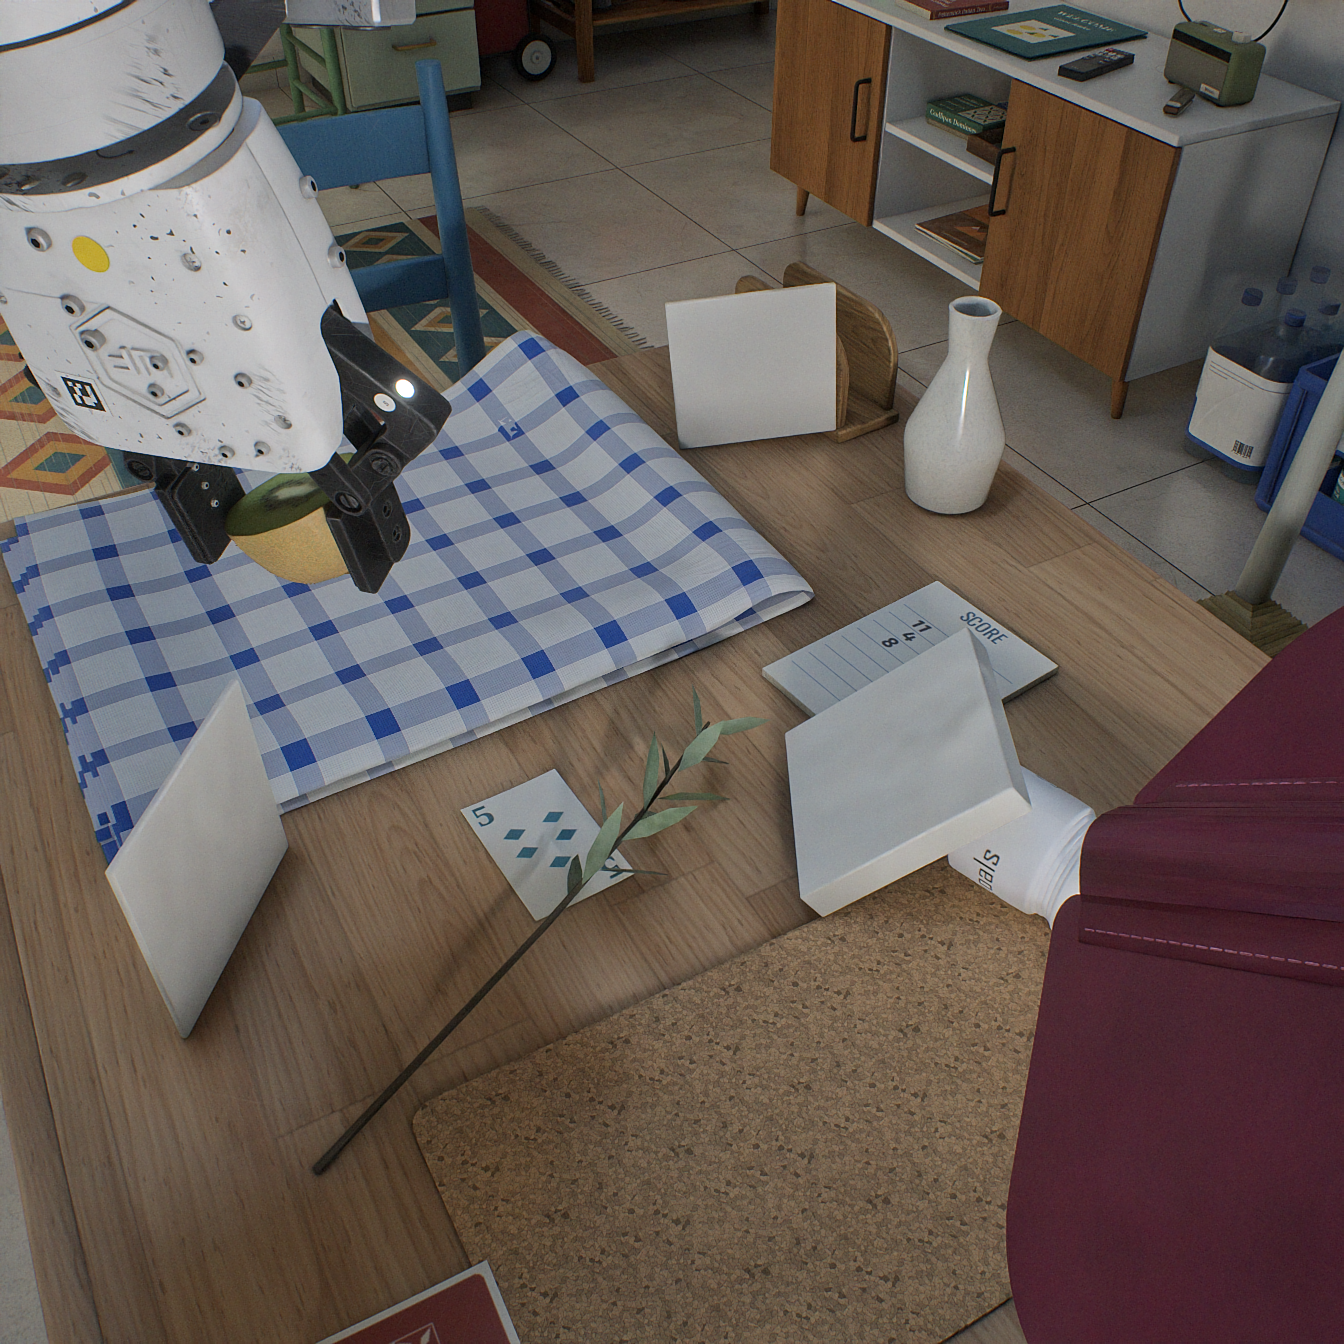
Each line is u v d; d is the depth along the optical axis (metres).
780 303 0.902
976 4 2.561
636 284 2.891
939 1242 0.520
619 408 0.953
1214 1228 0.158
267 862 0.656
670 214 3.189
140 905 0.538
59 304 0.359
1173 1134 0.169
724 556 0.825
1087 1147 0.185
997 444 0.877
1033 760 0.731
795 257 3.002
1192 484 2.293
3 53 0.285
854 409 1.001
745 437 0.973
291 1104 0.569
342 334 0.377
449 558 0.852
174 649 0.778
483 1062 0.586
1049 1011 0.201
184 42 0.310
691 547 0.843
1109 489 2.280
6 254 0.351
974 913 0.646
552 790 0.711
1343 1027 0.148
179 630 0.793
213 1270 0.513
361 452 0.416
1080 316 2.368
